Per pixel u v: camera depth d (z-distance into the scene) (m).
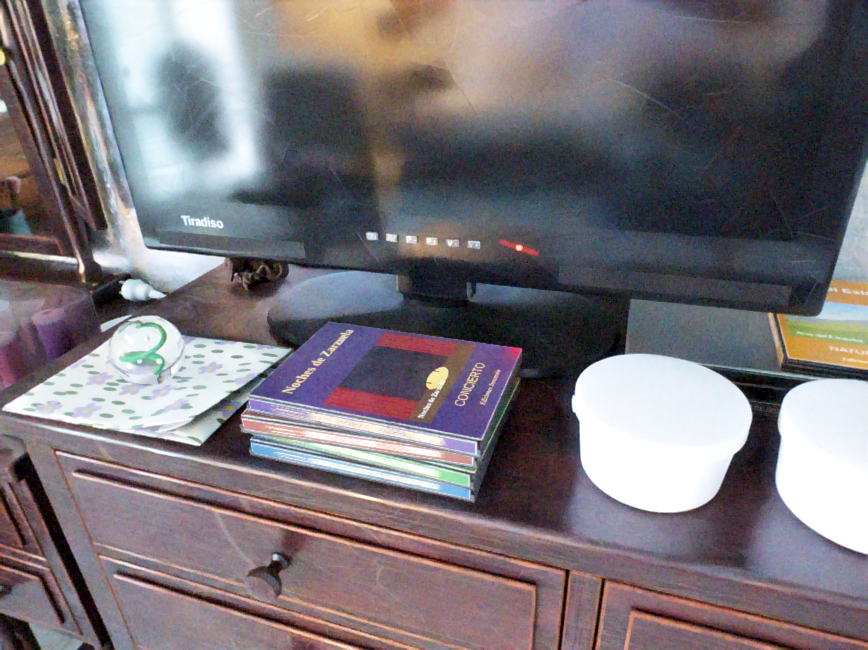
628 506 0.421
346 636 0.566
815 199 0.476
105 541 0.628
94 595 0.695
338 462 0.453
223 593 0.601
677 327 0.565
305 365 0.497
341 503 0.452
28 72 0.877
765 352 0.519
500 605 0.467
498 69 0.507
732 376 0.497
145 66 0.613
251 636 0.610
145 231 0.715
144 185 0.684
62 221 0.981
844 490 0.364
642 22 0.458
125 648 0.734
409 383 0.468
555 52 0.487
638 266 0.546
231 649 0.636
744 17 0.437
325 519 0.496
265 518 0.518
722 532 0.398
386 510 0.439
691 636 0.418
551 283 0.580
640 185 0.513
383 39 0.525
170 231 0.702
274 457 0.474
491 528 0.414
